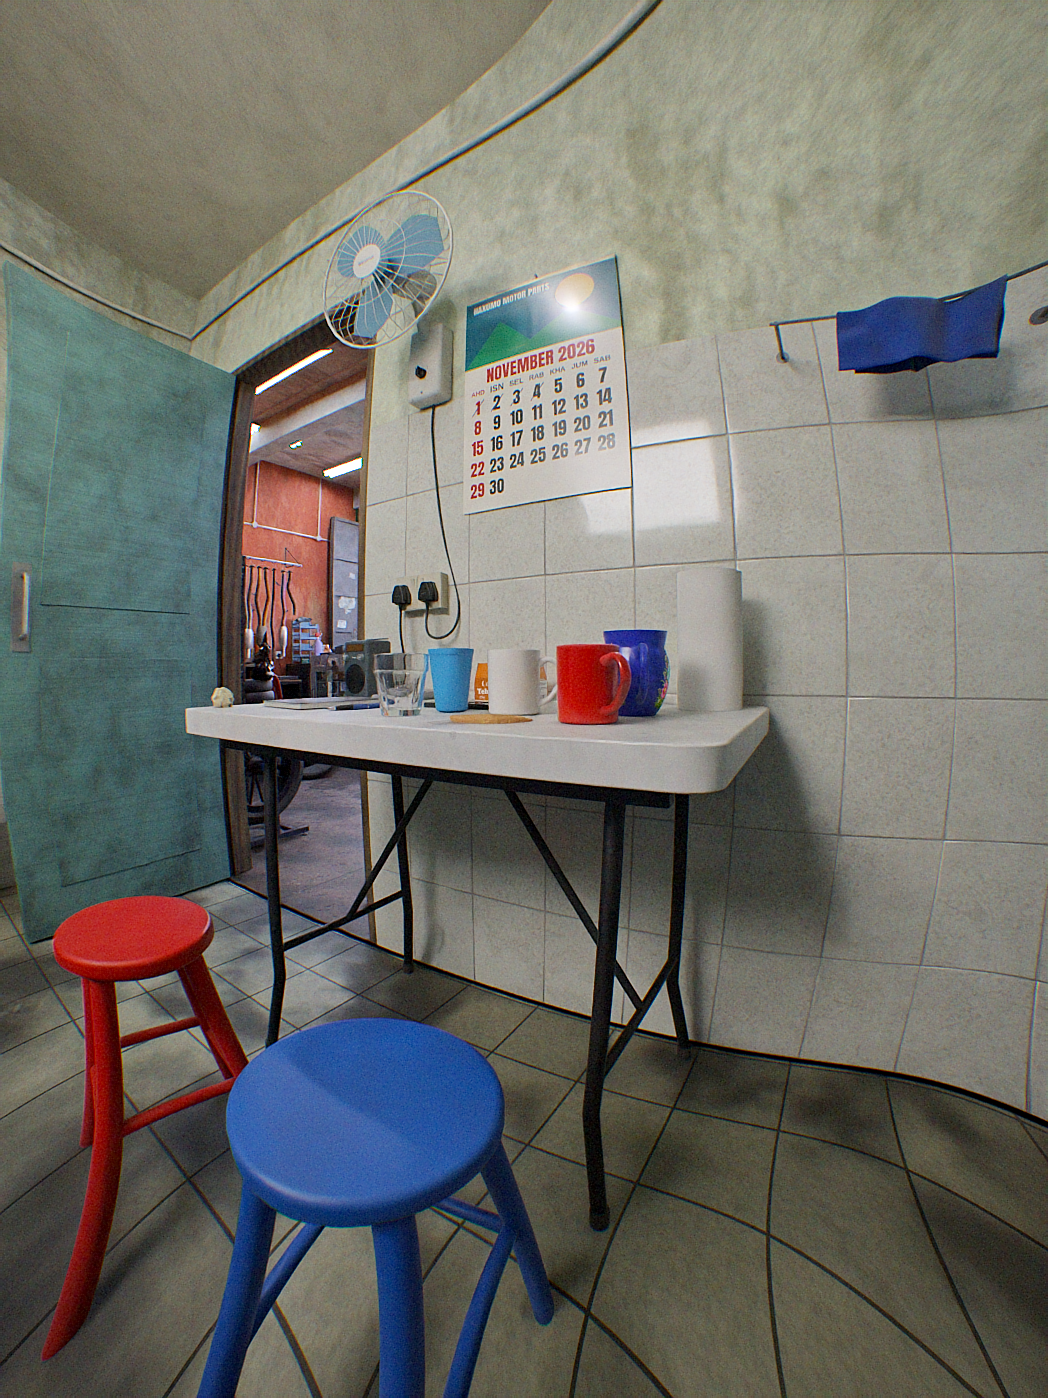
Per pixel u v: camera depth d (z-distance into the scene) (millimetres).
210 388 1740
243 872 2013
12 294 1103
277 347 1698
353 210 1501
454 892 1339
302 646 6390
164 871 1653
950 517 754
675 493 1018
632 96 980
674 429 1010
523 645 1209
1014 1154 640
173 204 1533
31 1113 701
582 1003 1162
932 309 627
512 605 1220
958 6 711
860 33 767
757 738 732
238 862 2003
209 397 1743
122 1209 574
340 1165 309
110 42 1179
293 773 2650
